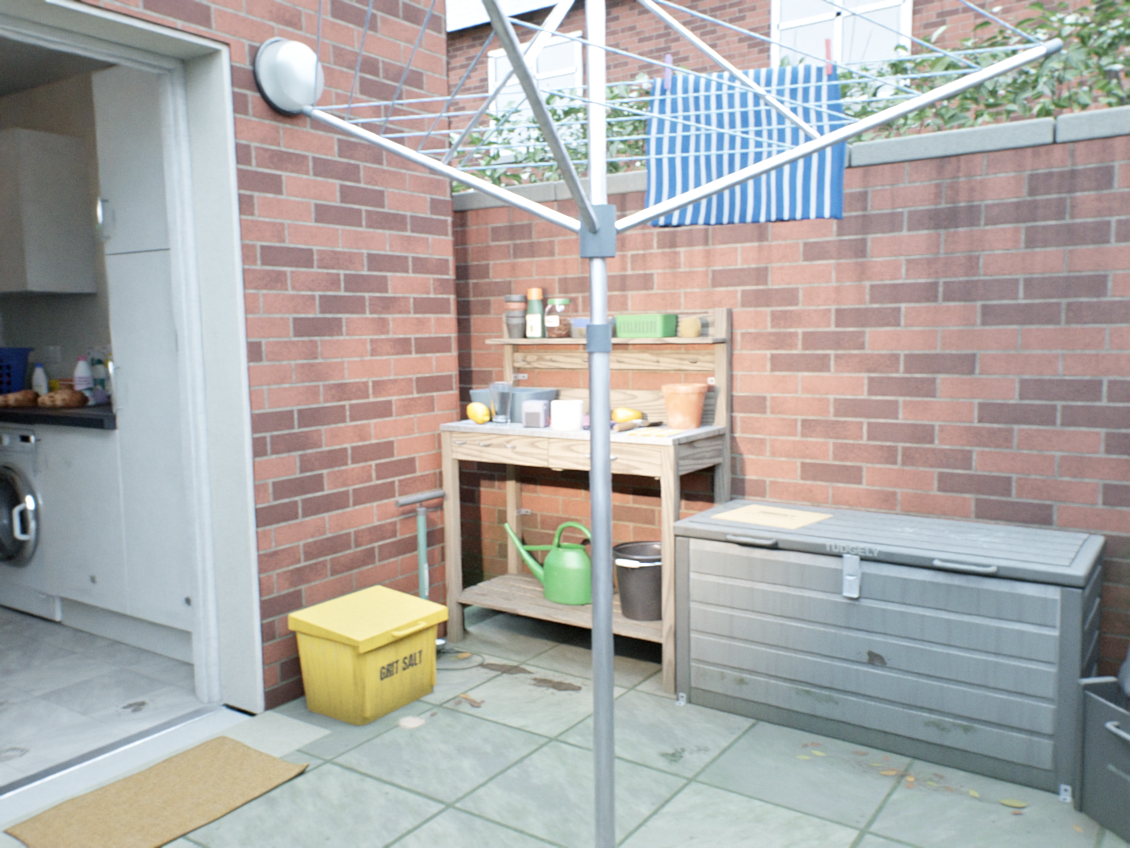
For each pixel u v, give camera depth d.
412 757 2.715
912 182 2.982
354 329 3.294
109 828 2.368
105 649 3.708
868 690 2.718
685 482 3.542
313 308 3.141
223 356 2.981
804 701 2.832
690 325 3.321
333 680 2.965
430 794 2.500
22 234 4.318
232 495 3.024
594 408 1.716
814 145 1.784
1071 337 2.775
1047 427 2.833
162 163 3.238
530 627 3.858
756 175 1.761
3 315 5.131
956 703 2.583
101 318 4.601
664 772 2.602
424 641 3.126
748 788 2.506
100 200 3.420
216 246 2.947
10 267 4.408
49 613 4.046
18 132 4.282
